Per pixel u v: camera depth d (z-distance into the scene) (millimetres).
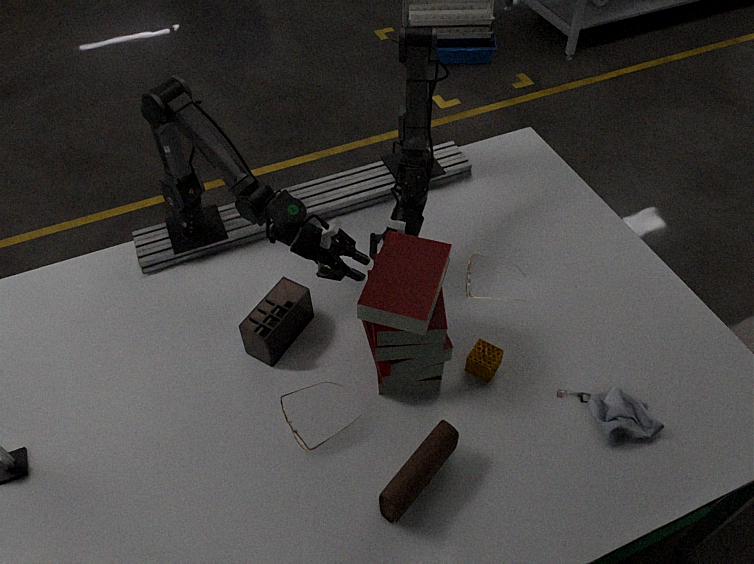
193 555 1112
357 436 1258
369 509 1160
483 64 3587
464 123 3214
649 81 3436
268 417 1291
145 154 3104
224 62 3667
